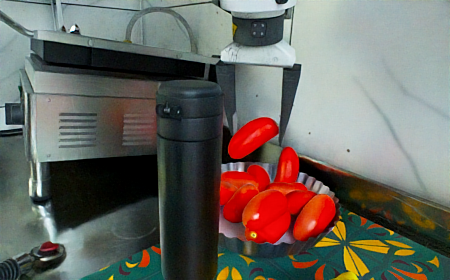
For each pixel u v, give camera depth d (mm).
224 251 380
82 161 645
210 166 275
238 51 357
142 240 400
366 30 442
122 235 408
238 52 358
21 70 707
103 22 927
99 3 905
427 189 414
